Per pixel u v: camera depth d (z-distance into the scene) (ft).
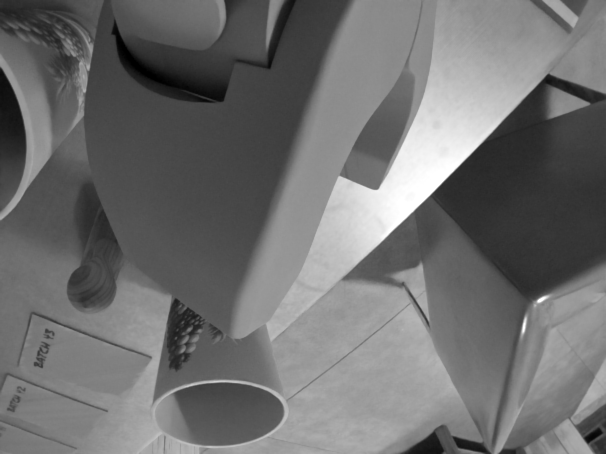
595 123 2.360
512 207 1.990
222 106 0.262
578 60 3.410
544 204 1.914
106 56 0.321
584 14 0.752
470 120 0.873
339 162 0.302
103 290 0.683
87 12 0.605
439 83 0.809
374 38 0.256
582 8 0.739
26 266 0.875
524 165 2.242
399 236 4.290
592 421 11.193
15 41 0.328
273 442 6.542
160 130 0.297
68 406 1.215
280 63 0.233
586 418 10.687
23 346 1.025
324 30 0.216
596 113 2.467
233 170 0.266
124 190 0.352
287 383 5.487
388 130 0.471
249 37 0.231
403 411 6.750
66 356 1.069
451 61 0.783
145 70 0.345
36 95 0.346
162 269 0.388
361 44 0.244
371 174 0.550
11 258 0.854
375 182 0.562
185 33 0.250
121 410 1.275
